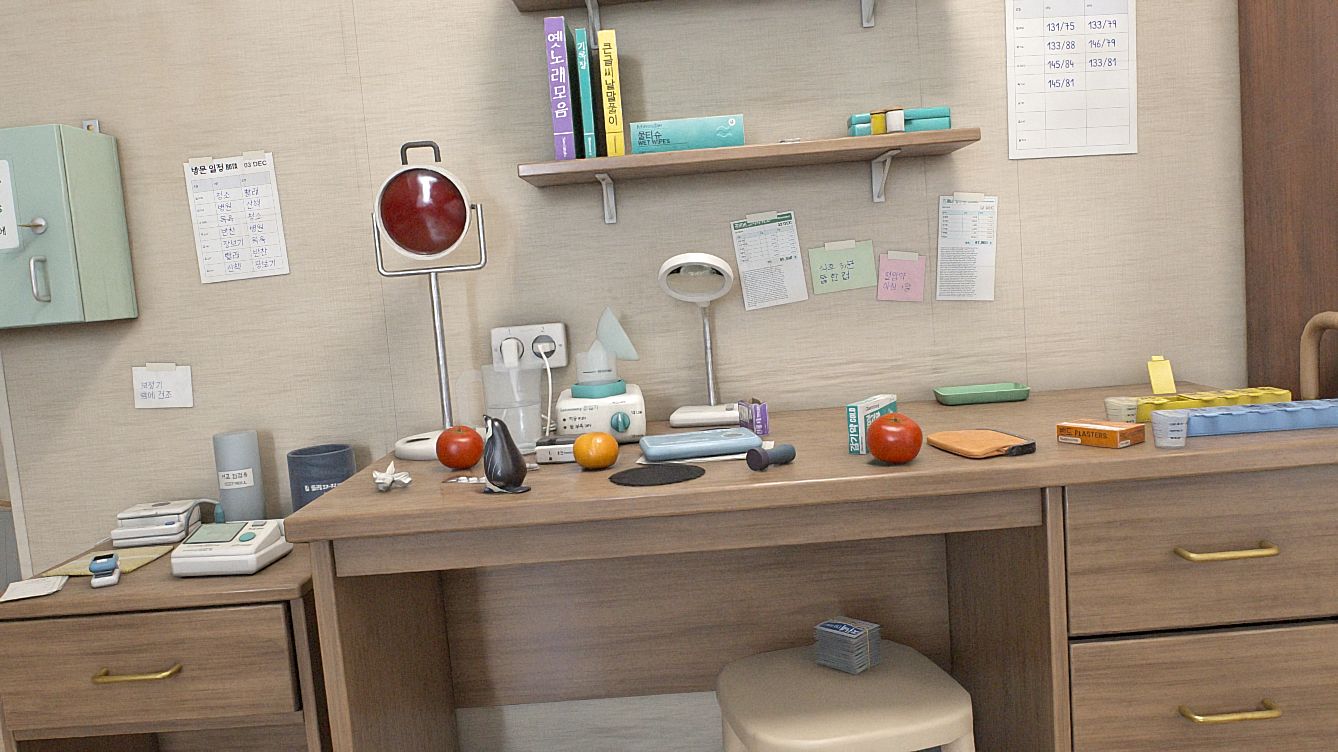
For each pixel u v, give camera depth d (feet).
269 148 5.500
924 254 5.511
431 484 4.272
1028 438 4.032
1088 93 5.408
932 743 3.972
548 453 4.513
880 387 5.586
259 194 5.519
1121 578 3.902
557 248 5.534
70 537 5.732
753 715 4.157
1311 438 3.793
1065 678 3.945
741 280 5.532
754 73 5.428
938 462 3.907
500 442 3.971
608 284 5.550
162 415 5.655
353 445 5.657
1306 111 4.804
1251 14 5.191
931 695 4.208
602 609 5.580
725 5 5.394
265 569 4.630
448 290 5.564
